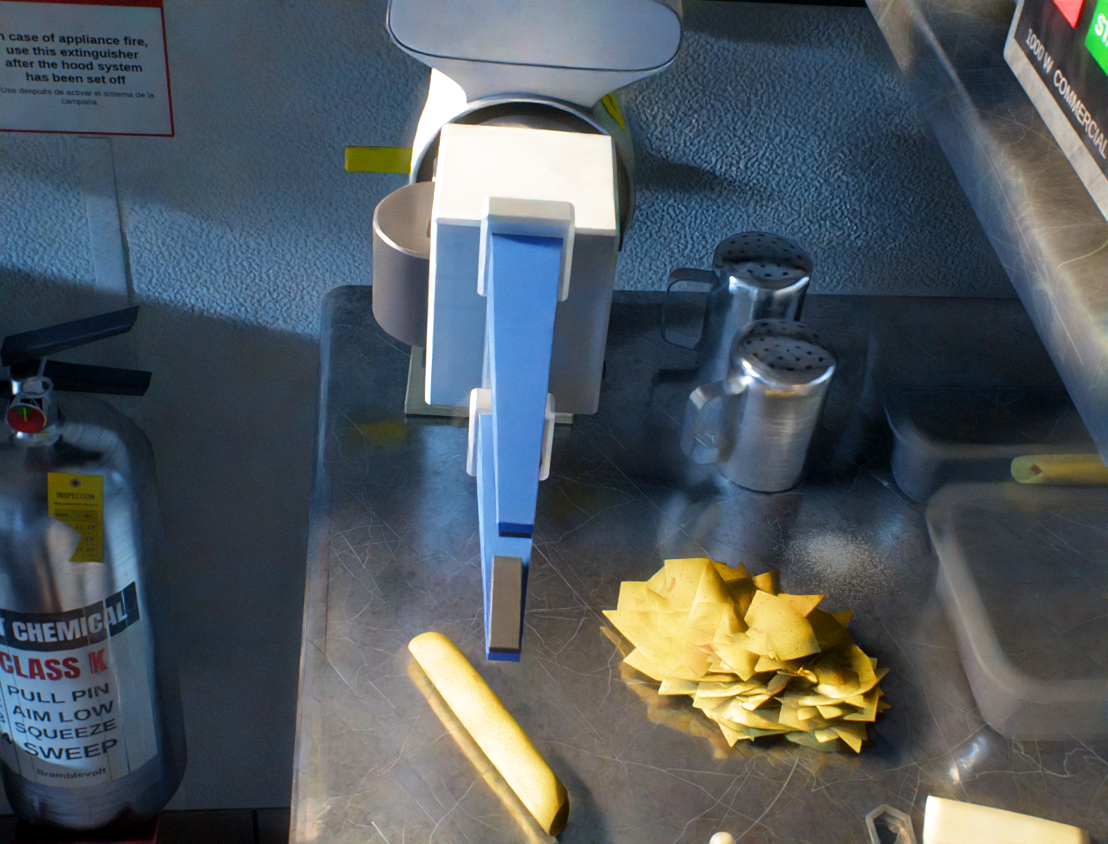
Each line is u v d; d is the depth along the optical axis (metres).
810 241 1.290
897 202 1.272
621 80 0.483
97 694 1.310
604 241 0.437
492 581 0.402
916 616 0.987
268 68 1.144
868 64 1.187
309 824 0.834
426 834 0.832
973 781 0.891
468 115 0.522
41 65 1.124
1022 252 0.589
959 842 0.853
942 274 1.325
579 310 0.453
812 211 1.271
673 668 0.912
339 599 0.955
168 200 1.209
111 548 1.224
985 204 0.625
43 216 1.208
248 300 1.277
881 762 0.896
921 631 0.978
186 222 1.223
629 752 0.885
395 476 1.044
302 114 1.171
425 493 1.034
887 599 0.997
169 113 1.158
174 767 1.457
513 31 0.472
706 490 1.061
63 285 1.251
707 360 1.145
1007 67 0.678
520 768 0.845
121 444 1.231
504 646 0.385
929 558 1.029
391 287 0.461
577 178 0.455
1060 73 0.587
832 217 1.276
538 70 0.480
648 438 1.097
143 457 1.250
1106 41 0.546
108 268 1.241
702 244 1.282
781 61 1.178
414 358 1.128
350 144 1.191
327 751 0.868
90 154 1.174
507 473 0.366
